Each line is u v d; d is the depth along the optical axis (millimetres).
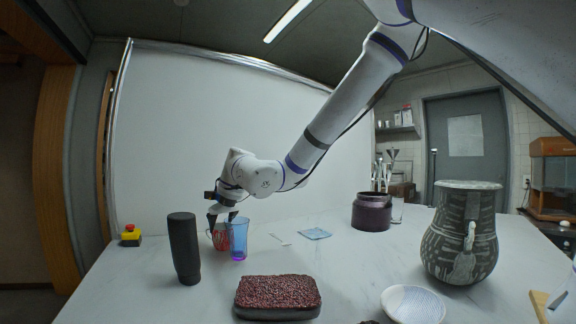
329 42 1430
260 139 917
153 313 226
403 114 1721
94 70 845
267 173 468
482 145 1186
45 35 343
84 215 835
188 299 302
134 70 533
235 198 576
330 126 433
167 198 647
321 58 1726
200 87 725
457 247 276
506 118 905
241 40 1395
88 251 815
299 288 340
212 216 536
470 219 273
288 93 1020
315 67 1932
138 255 424
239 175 485
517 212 801
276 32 1259
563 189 376
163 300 274
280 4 977
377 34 294
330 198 1236
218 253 555
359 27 1166
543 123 614
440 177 1584
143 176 586
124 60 479
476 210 267
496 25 78
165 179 644
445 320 197
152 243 530
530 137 723
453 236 297
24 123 492
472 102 1234
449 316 203
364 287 376
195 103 716
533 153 627
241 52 1597
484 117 1140
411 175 1645
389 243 622
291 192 1035
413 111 1781
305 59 1763
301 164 516
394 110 1997
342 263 513
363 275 432
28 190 521
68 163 762
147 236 576
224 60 774
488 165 1125
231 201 585
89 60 799
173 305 269
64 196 692
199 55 698
